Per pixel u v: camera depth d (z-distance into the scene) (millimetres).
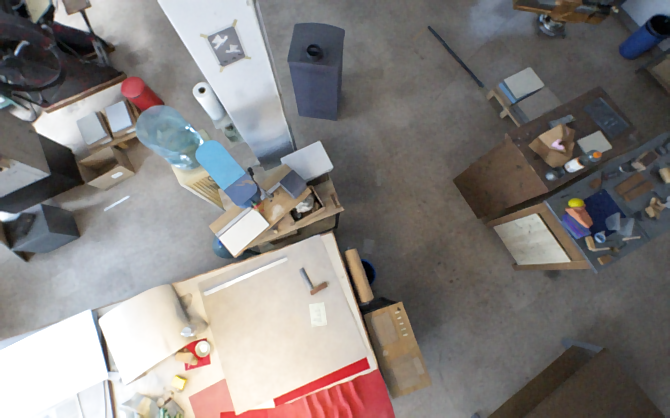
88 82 3167
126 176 3023
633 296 2780
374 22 3504
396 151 3125
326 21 3510
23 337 1860
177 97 3282
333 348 1847
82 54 3313
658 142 2164
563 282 2811
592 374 2227
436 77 3330
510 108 3091
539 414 2167
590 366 2239
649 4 3224
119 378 1790
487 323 2729
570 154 2015
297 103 2984
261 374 1815
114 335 1658
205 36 1171
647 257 2862
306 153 1998
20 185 2528
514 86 3002
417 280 2820
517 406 2428
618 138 2063
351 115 3224
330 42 2432
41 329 1882
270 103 1754
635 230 2015
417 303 2772
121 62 3389
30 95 2996
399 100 3264
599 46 3417
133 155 3125
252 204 1602
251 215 1855
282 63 3378
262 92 1633
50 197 2948
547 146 2049
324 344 1853
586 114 2107
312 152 1999
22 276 2841
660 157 2137
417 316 2745
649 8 3239
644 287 2798
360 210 2979
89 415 1756
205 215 2973
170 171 3082
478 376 2628
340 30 2459
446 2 3568
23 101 3277
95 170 3066
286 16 3528
